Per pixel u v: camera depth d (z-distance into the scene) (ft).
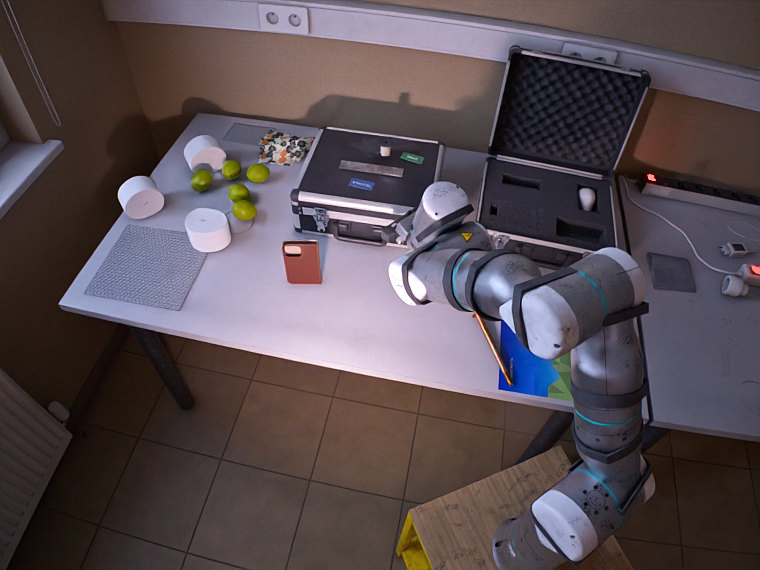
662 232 4.995
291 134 5.727
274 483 5.631
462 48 4.737
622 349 2.268
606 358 2.276
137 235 4.656
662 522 5.475
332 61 5.290
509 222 4.536
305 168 4.590
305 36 5.120
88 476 5.522
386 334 4.095
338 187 4.450
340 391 6.401
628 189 5.350
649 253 4.763
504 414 6.295
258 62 5.451
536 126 4.941
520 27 4.529
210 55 5.479
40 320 5.061
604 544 3.702
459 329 4.155
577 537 2.486
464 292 2.665
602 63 4.344
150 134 6.513
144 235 4.660
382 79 5.349
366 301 4.293
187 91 5.910
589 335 2.152
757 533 5.372
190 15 4.950
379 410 6.262
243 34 5.217
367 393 6.401
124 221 4.765
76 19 4.717
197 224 4.419
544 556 2.995
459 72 5.120
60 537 5.067
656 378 3.928
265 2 4.734
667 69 4.458
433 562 3.600
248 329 4.064
